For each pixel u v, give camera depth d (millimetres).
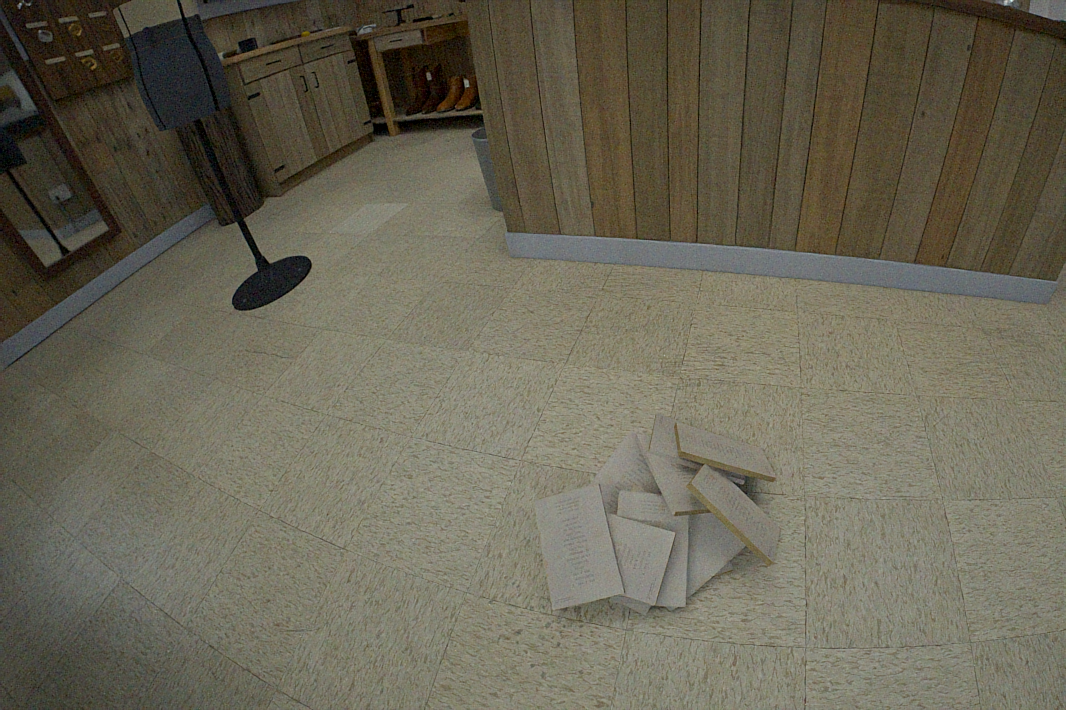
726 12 1010
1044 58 964
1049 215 1247
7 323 794
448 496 818
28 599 355
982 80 1036
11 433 606
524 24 1045
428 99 2855
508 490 848
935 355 1225
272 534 664
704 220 1397
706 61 1094
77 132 997
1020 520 817
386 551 701
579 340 1217
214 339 1093
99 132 1100
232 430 839
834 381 1138
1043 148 1121
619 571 672
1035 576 716
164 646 419
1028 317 1387
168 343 1047
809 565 764
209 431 819
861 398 1095
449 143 2640
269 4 1885
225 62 1507
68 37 841
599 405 1045
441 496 815
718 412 1048
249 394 941
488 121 1230
